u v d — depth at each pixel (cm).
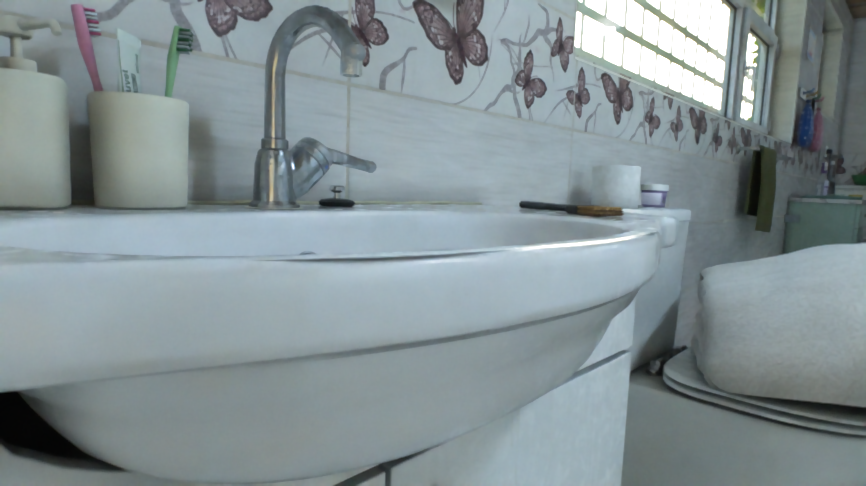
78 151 55.7
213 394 23.5
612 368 79.8
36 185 45.1
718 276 117.0
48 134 45.6
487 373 33.8
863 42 446.8
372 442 30.3
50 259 20.5
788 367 81.4
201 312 20.8
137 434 26.0
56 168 46.5
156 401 23.2
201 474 28.0
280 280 22.2
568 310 32.5
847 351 79.5
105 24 56.3
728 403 106.5
